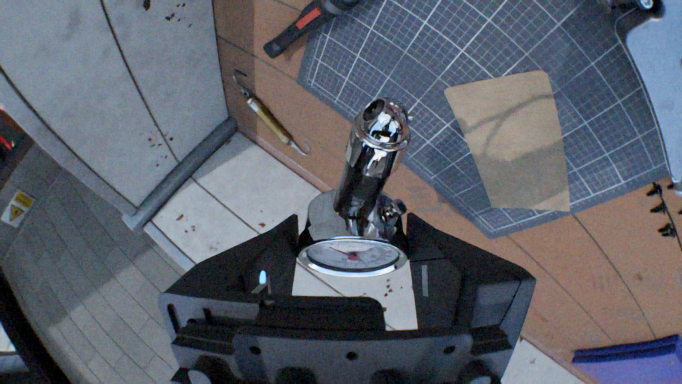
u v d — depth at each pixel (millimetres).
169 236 621
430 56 282
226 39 467
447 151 381
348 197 109
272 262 103
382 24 284
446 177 422
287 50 410
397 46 297
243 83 560
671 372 194
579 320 446
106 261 1690
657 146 148
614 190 225
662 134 74
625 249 257
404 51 297
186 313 65
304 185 739
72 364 1292
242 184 707
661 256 202
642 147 166
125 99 375
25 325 1306
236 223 668
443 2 221
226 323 67
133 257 1759
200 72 506
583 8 131
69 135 302
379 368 51
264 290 93
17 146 1331
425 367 50
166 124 518
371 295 667
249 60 484
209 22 424
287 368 52
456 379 50
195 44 437
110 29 260
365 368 51
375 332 52
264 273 93
